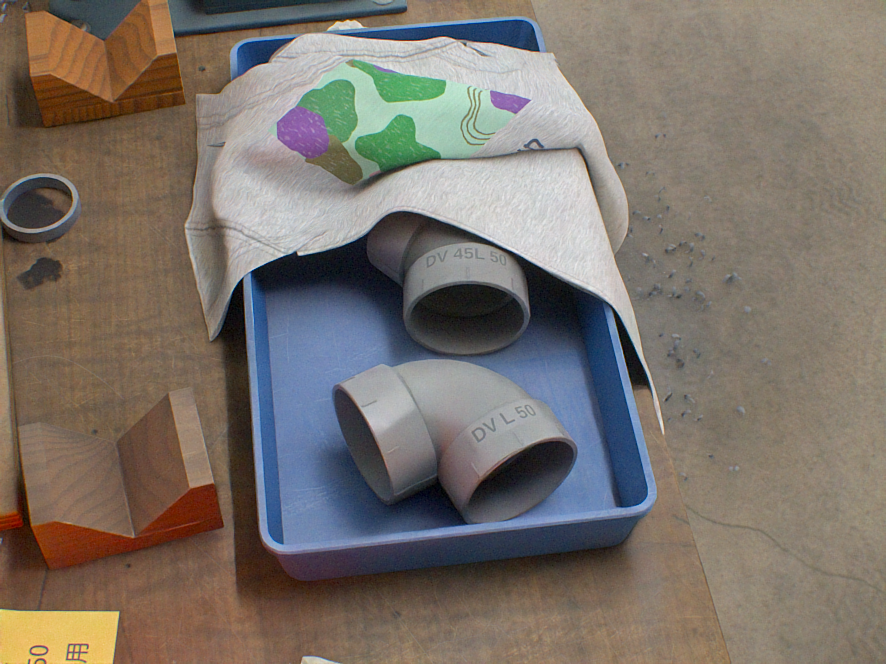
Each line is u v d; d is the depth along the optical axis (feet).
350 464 2.543
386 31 3.014
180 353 2.695
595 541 2.436
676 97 7.098
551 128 2.756
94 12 3.227
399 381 2.382
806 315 6.307
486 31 3.048
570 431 2.590
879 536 5.661
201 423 2.604
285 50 2.847
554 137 2.762
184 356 2.691
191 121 3.054
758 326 6.268
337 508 2.490
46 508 2.326
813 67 7.244
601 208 3.030
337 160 2.750
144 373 2.667
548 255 2.602
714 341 6.216
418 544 2.321
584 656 2.348
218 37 3.210
